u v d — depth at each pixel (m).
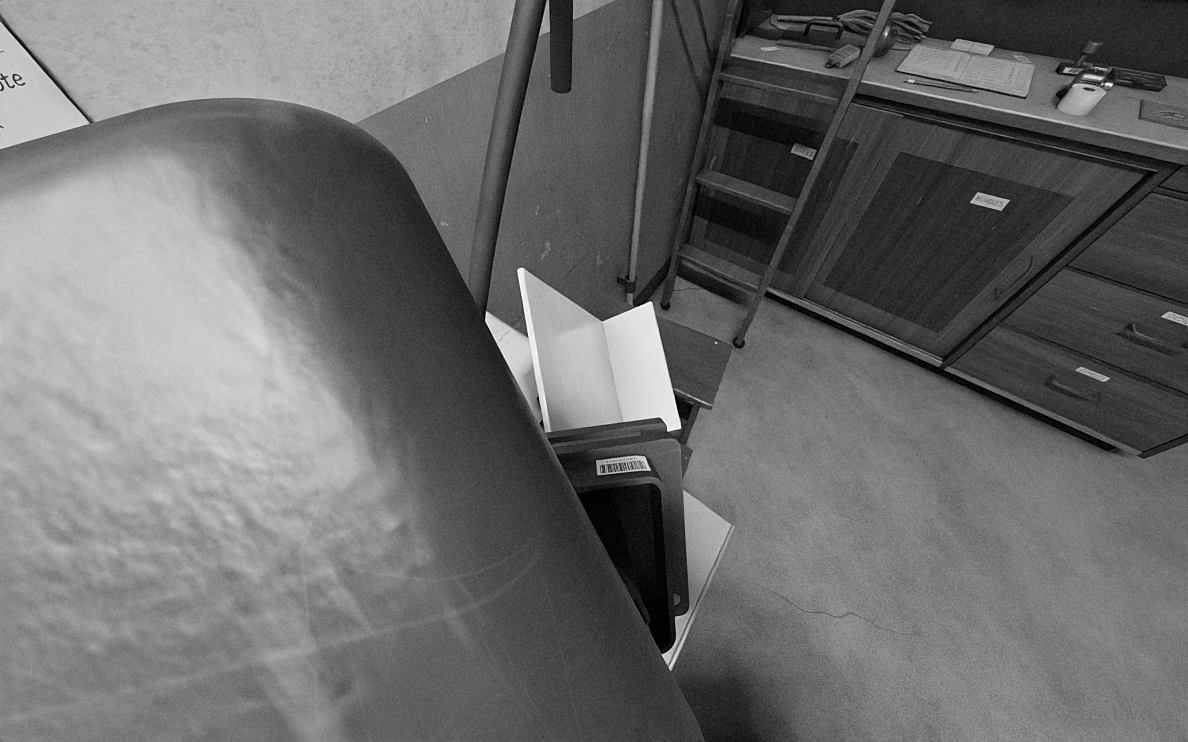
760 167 1.355
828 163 1.219
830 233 1.346
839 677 0.969
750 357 1.548
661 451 0.138
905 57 1.104
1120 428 1.162
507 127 0.058
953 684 0.952
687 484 1.264
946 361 1.362
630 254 1.368
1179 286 0.916
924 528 1.160
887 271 1.321
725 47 1.038
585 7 0.703
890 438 1.329
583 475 0.126
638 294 1.620
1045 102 0.919
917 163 1.097
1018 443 1.301
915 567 1.102
